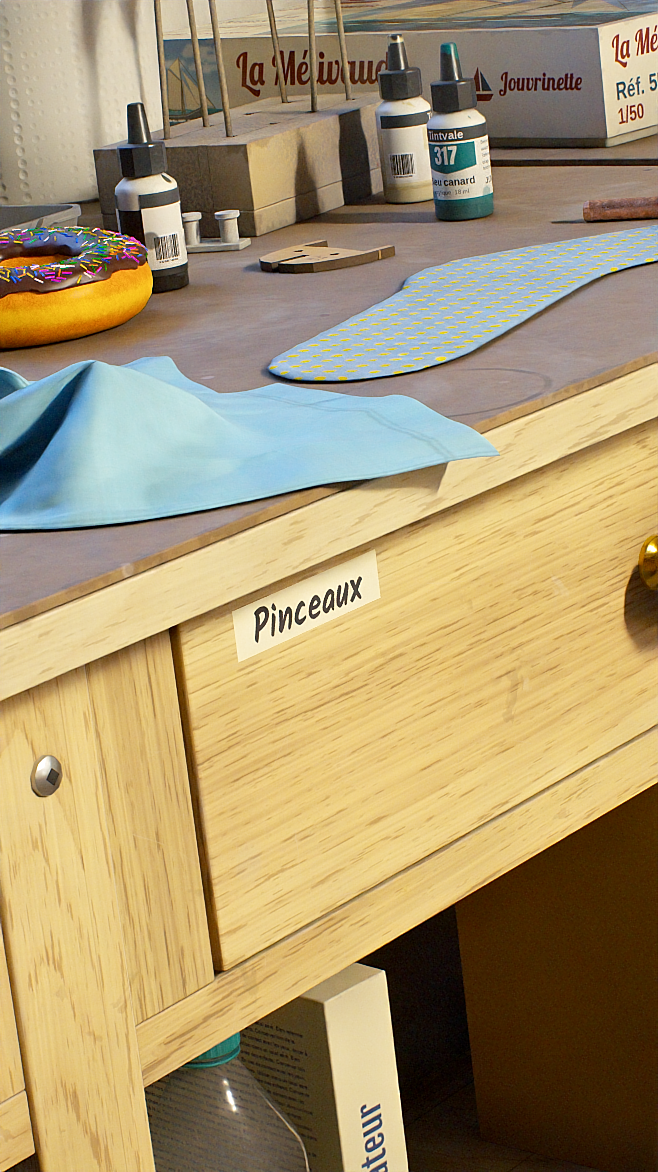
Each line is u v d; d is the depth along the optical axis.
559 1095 1.827
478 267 1.205
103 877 0.874
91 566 0.830
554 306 1.120
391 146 1.396
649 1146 1.793
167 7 1.771
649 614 1.086
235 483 0.895
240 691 0.915
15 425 0.913
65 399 0.918
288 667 0.931
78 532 0.869
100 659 0.868
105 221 1.398
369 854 0.971
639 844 1.734
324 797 0.950
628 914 1.753
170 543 0.845
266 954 0.938
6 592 0.814
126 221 1.238
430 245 1.284
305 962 0.953
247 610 0.913
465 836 1.016
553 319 1.096
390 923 0.986
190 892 0.908
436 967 2.058
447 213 1.337
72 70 1.508
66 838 0.861
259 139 1.356
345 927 0.968
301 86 1.634
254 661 0.918
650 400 1.020
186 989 0.910
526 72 1.526
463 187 1.330
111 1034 0.883
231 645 0.910
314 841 0.948
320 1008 1.486
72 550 0.850
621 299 1.118
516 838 1.037
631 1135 1.799
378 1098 1.520
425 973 2.049
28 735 0.845
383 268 1.241
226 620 0.907
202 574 0.851
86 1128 0.878
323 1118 1.507
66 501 0.879
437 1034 2.066
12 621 0.796
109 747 0.875
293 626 0.931
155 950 0.898
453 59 1.325
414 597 0.978
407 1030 2.039
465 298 1.143
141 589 0.832
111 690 0.873
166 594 0.840
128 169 1.234
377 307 1.145
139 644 0.881
